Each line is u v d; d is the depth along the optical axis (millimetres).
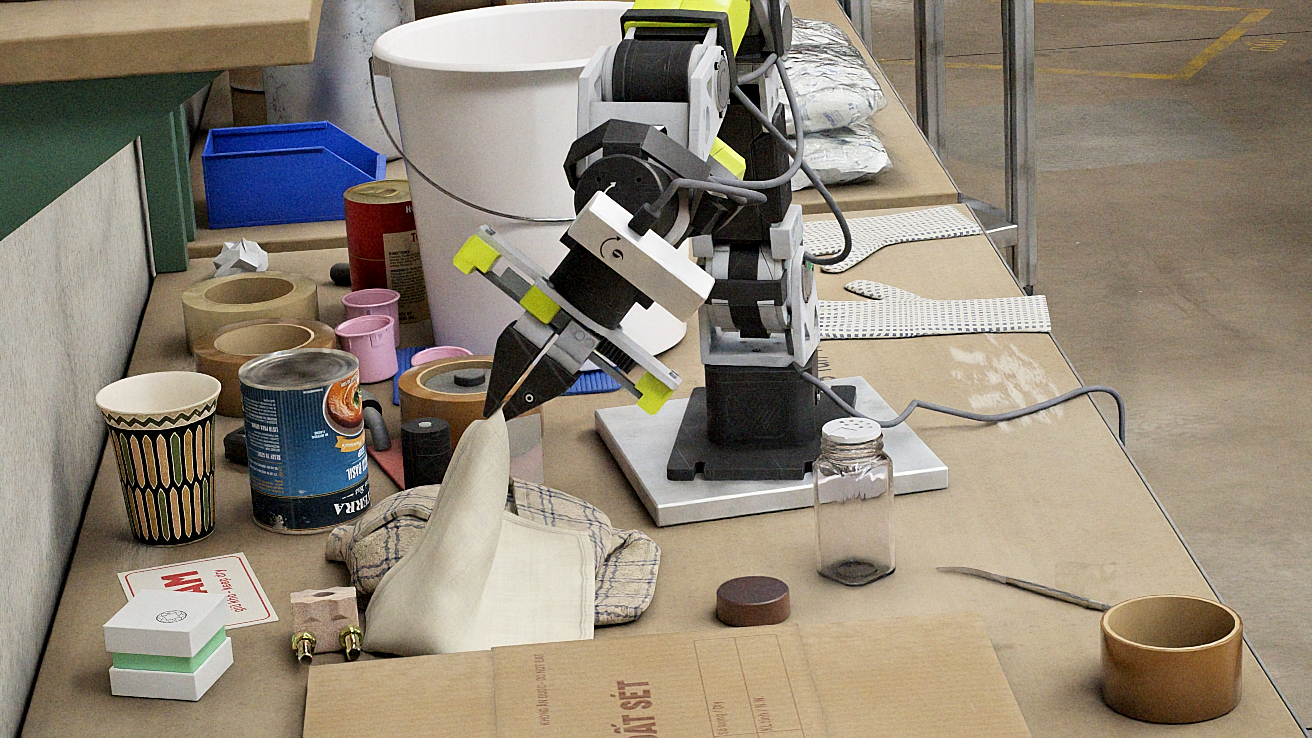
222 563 2109
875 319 2535
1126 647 1786
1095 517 2106
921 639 1883
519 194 2387
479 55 2584
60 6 1146
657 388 1922
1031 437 2264
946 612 1964
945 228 2781
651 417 2301
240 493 2242
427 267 2482
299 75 3094
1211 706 1788
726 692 1824
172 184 2776
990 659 1851
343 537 2054
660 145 1835
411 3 3133
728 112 2101
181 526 2140
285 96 3113
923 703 1795
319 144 3026
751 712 1795
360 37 3080
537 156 2374
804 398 2194
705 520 2137
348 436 2150
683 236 1906
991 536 2083
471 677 1864
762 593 1964
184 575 2092
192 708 1885
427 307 2622
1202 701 1784
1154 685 1782
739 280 2155
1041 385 2374
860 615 1967
